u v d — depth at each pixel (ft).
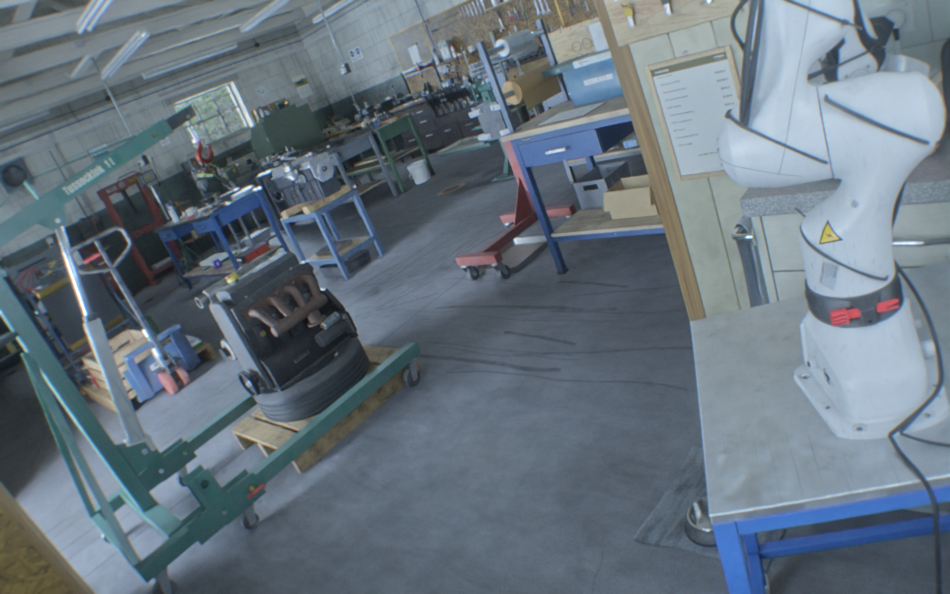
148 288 29.926
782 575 4.640
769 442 2.500
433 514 6.966
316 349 9.672
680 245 5.975
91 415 7.525
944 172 3.192
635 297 9.936
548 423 7.763
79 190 7.455
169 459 9.377
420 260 16.186
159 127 8.195
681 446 6.474
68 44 20.914
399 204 24.042
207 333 17.710
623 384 7.913
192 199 33.115
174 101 32.281
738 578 2.404
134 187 30.838
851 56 2.952
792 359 2.922
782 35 2.088
